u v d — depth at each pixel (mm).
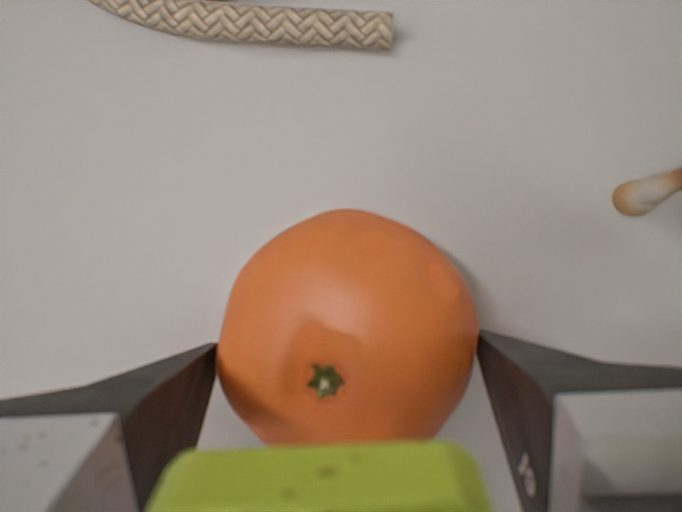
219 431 171
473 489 54
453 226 172
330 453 58
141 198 179
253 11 169
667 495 78
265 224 175
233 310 134
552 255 169
